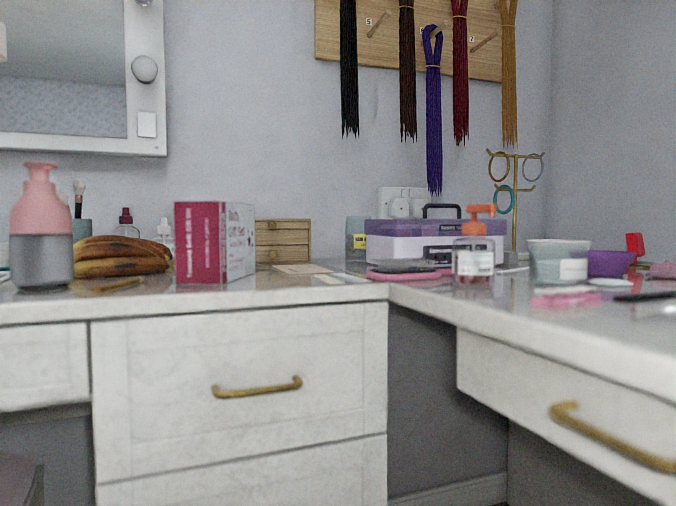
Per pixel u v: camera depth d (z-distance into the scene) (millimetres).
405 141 1123
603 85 1215
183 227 665
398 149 1214
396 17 1169
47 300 540
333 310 659
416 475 1298
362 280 699
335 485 680
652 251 1105
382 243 898
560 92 1345
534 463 1288
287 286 652
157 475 592
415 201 1179
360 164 1179
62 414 943
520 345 442
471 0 1244
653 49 1091
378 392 693
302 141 1121
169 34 1001
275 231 956
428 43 1141
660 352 324
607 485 1076
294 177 1120
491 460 1389
